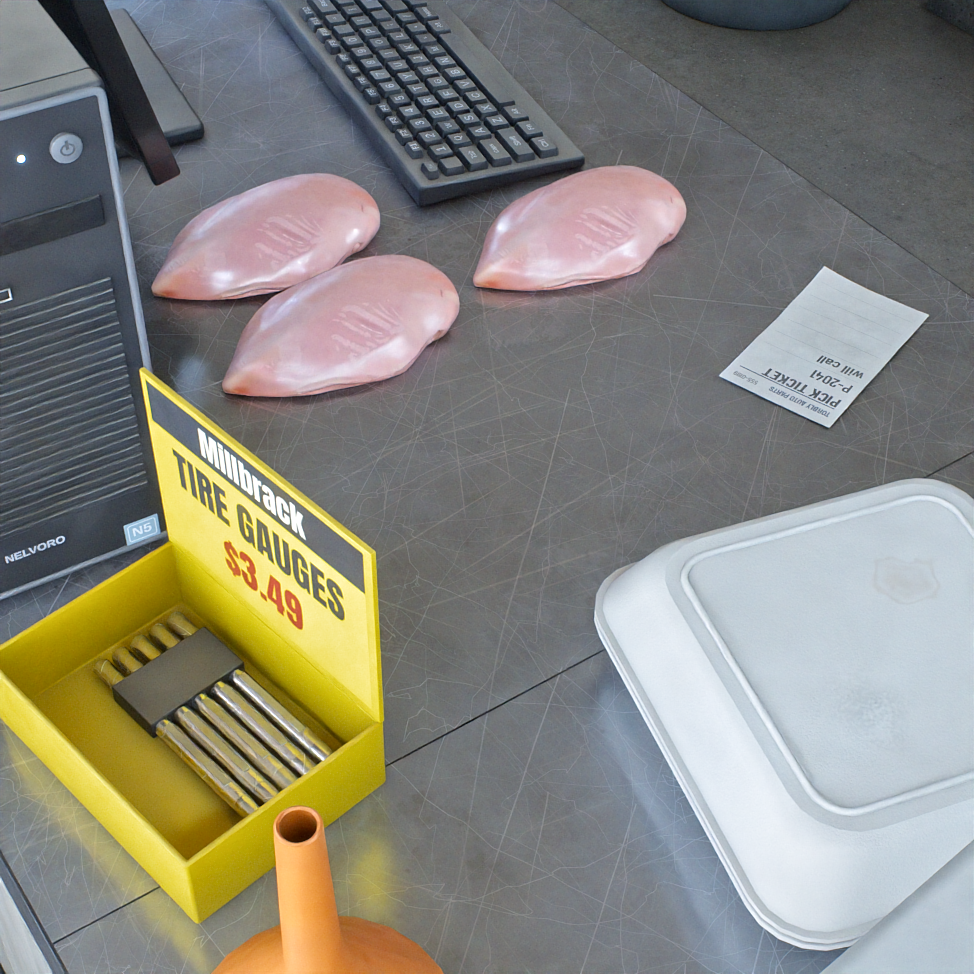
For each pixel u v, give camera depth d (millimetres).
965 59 3301
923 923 548
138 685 864
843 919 731
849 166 3024
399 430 1029
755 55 3300
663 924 786
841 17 3414
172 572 903
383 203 1201
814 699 778
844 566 839
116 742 854
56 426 860
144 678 867
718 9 3349
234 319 1104
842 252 1166
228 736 847
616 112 1291
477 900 794
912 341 1097
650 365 1076
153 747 852
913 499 872
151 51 1323
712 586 828
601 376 1068
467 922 786
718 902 795
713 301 1124
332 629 790
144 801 828
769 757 754
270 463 1007
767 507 985
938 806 736
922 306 1124
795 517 863
